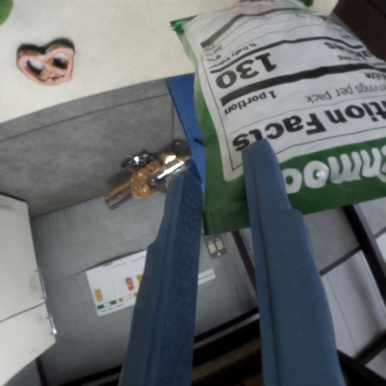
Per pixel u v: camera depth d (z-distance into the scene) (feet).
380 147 0.266
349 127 0.290
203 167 3.223
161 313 0.172
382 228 10.441
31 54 0.735
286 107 0.325
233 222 0.259
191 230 0.257
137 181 6.966
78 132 4.672
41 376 6.362
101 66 0.992
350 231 10.133
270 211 0.167
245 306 8.402
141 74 1.150
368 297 9.520
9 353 3.785
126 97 4.246
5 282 4.523
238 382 5.446
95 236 8.651
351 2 1.748
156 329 0.164
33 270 5.824
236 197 0.290
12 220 5.638
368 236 9.281
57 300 7.581
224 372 5.520
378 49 1.702
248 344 7.406
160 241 0.229
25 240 5.958
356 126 0.286
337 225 10.157
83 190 7.996
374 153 0.266
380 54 1.703
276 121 0.320
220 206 0.288
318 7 1.050
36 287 5.650
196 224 0.270
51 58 0.796
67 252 8.272
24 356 4.117
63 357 6.874
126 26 0.842
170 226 0.239
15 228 5.663
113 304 7.799
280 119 0.318
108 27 0.814
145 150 6.792
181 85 3.467
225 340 7.520
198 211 0.287
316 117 0.310
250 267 8.391
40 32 0.707
